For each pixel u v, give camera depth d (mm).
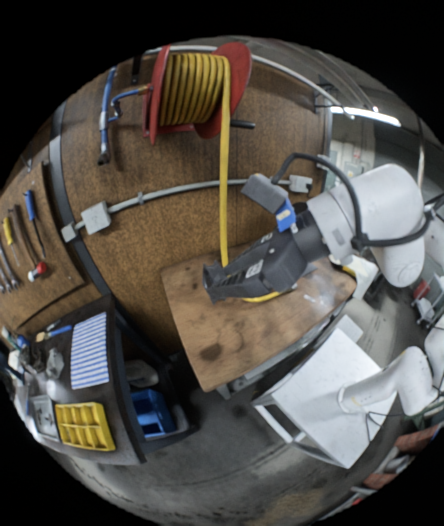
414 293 1504
